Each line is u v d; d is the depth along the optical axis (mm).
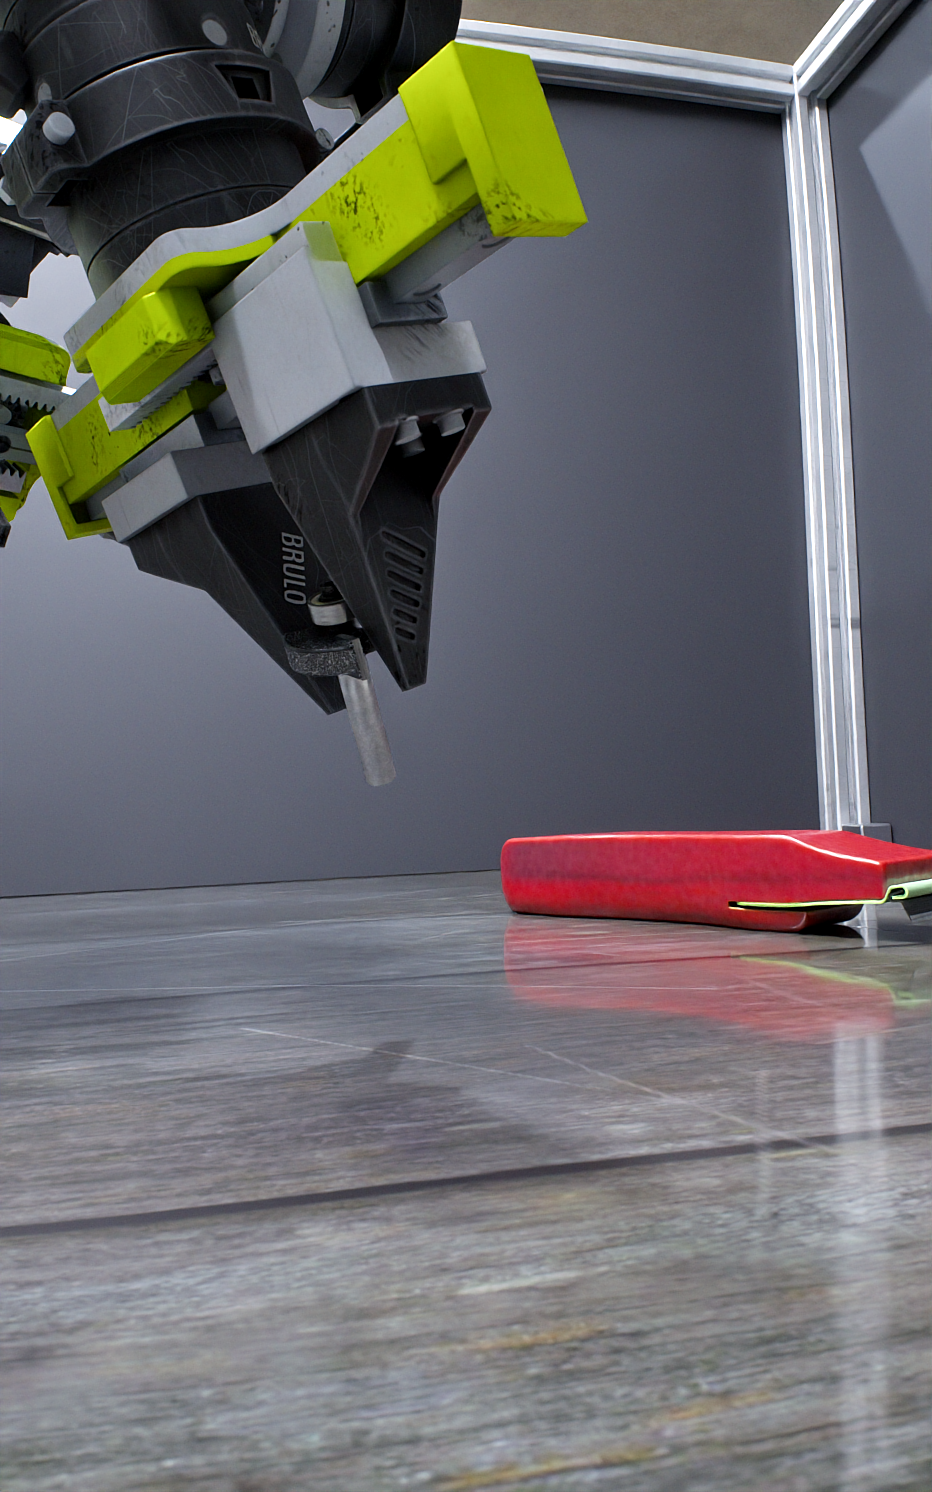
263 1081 217
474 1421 94
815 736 932
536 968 347
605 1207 143
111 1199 153
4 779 789
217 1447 91
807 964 340
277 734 832
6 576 796
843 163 915
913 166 821
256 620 274
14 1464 88
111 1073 229
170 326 228
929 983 300
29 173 227
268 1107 198
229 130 232
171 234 220
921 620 836
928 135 800
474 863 861
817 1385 97
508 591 879
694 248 930
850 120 901
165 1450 90
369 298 216
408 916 527
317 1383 101
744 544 927
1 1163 171
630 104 924
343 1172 161
